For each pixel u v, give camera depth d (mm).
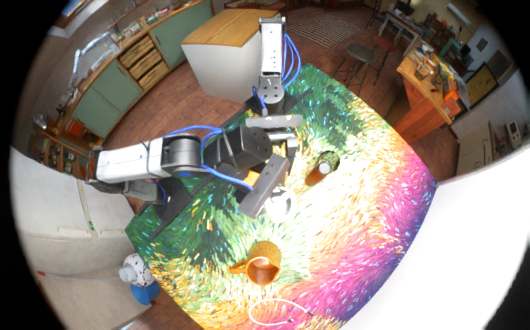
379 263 576
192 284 551
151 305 1007
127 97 1532
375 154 714
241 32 989
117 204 1104
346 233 620
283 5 1823
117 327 439
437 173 1502
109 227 816
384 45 1242
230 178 248
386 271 562
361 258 588
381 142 733
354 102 794
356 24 2399
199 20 1496
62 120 755
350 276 567
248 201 284
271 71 417
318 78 835
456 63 1395
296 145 401
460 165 1362
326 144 724
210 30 1021
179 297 526
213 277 567
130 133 1628
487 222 196
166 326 996
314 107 777
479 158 961
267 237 619
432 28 1871
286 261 592
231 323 501
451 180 547
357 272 570
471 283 128
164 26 1193
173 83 1827
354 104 790
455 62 1403
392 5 1670
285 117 350
